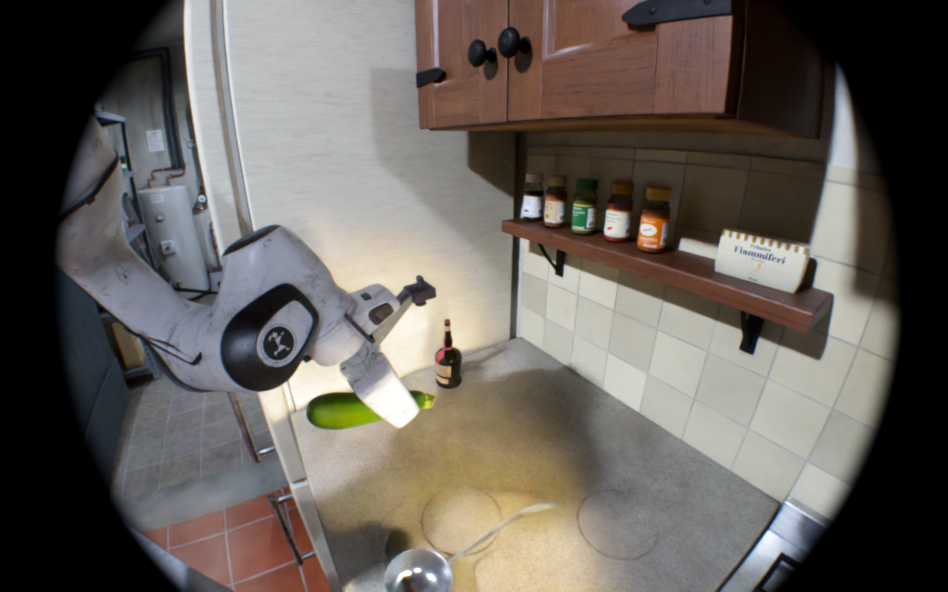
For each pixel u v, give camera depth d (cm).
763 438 53.9
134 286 32.5
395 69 67.3
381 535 50.9
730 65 24.8
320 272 41.2
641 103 31.7
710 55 25.6
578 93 37.2
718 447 61.0
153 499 142.2
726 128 39.2
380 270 78.7
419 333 89.2
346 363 50.2
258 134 58.7
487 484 59.7
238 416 74.6
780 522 50.2
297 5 55.1
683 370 64.7
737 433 57.6
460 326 95.5
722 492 55.8
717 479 58.3
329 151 65.9
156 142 327.3
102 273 29.1
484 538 46.2
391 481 60.2
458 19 51.8
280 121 59.9
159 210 310.9
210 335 32.0
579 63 36.2
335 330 42.6
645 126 46.3
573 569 46.0
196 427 189.6
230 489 153.7
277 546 130.6
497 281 97.6
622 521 52.4
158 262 314.5
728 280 46.8
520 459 64.6
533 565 46.8
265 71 56.1
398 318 50.5
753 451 55.6
